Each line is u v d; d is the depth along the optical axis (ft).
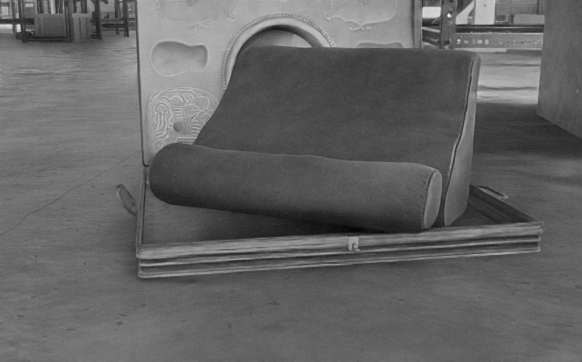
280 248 1.965
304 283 1.875
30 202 2.674
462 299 1.772
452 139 2.165
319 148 2.243
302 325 1.622
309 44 3.160
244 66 2.619
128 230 2.330
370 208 1.890
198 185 2.090
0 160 3.437
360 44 3.054
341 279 1.904
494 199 2.399
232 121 2.444
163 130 2.922
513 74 8.428
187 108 2.935
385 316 1.671
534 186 2.938
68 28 17.544
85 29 18.530
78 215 2.503
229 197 2.058
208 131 2.429
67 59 11.024
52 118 4.817
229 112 2.492
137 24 2.801
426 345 1.525
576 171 3.221
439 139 2.166
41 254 2.097
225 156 2.091
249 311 1.698
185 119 2.938
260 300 1.763
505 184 2.972
